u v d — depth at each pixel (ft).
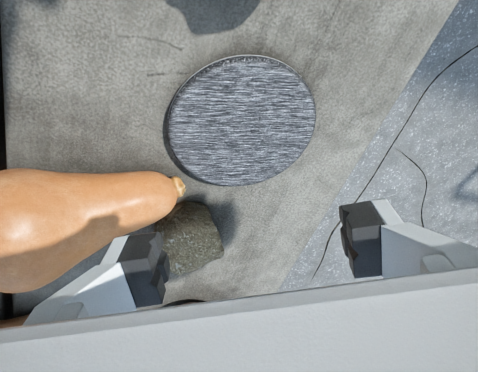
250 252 1.073
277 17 0.668
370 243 0.368
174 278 1.089
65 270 0.723
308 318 0.234
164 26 0.645
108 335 0.248
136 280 0.386
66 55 0.648
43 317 0.314
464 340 0.203
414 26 0.723
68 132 0.740
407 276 0.256
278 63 0.690
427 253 0.320
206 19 0.650
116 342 0.242
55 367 0.233
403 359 0.200
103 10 0.614
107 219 0.720
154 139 0.784
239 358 0.217
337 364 0.203
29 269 0.654
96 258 0.981
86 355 0.237
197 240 0.857
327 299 0.245
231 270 1.111
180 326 0.245
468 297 0.228
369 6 0.683
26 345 0.253
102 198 0.718
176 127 0.730
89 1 0.602
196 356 0.223
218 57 0.696
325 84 0.770
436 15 0.716
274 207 0.973
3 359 0.245
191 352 0.226
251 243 1.048
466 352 0.197
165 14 0.633
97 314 0.357
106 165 0.804
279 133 0.781
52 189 0.686
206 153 0.781
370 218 0.372
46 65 0.653
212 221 0.900
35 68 0.653
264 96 0.720
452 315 0.218
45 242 0.658
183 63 0.692
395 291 0.242
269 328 0.232
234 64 0.671
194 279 1.108
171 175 0.851
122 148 0.784
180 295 1.146
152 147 0.795
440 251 0.307
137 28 0.640
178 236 0.851
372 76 0.777
